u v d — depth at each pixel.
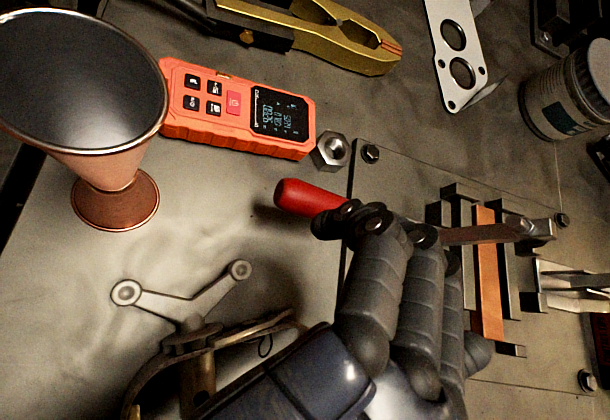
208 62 0.260
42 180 0.197
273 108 0.246
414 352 0.086
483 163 0.376
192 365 0.183
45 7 0.101
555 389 0.323
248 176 0.251
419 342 0.087
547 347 0.333
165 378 0.199
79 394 0.182
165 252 0.214
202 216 0.229
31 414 0.174
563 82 0.387
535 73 0.464
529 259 0.355
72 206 0.198
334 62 0.311
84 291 0.193
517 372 0.308
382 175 0.299
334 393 0.069
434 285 0.100
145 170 0.221
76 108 0.136
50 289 0.187
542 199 0.404
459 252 0.301
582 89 0.374
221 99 0.228
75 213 0.200
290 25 0.273
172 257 0.215
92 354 0.188
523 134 0.421
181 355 0.179
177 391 0.200
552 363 0.330
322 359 0.071
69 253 0.194
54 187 0.199
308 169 0.276
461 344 0.109
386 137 0.323
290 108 0.253
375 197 0.289
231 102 0.229
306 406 0.068
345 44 0.294
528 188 0.399
